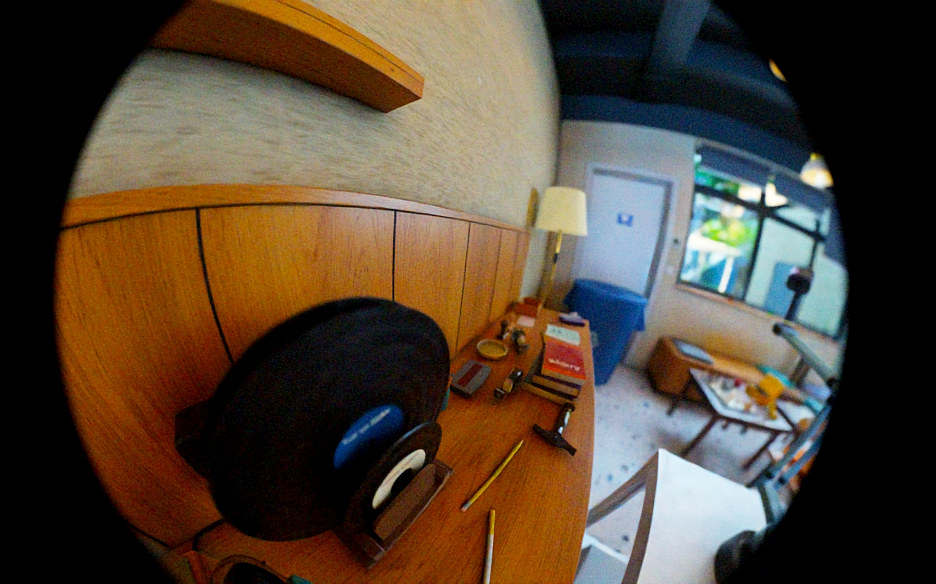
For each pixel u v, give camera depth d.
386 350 0.170
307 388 0.110
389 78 0.158
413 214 0.332
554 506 0.215
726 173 0.824
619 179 1.591
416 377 0.221
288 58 0.095
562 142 1.686
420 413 0.251
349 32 0.097
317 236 0.208
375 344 0.157
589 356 0.654
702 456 0.639
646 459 0.786
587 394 0.469
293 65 0.106
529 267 1.424
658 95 0.881
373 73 0.146
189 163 0.084
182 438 0.075
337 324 0.123
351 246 0.252
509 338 0.760
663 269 1.436
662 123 1.052
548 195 1.071
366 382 0.157
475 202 0.541
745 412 0.466
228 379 0.084
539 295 2.261
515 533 0.182
